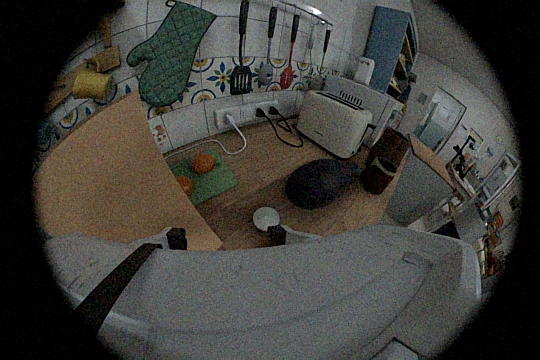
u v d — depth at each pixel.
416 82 1.938
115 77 0.141
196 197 0.309
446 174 0.794
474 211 0.277
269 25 0.257
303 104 0.489
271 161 0.437
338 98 0.473
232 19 0.222
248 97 0.489
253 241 0.268
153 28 0.119
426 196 0.928
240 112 0.487
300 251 0.053
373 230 0.070
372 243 0.055
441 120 2.958
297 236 0.089
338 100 0.429
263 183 0.374
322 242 0.061
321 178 0.239
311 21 0.330
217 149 0.452
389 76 0.605
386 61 0.553
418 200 1.013
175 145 0.425
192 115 0.399
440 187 0.779
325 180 0.240
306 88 0.626
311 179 0.238
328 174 0.249
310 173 0.244
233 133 0.529
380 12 0.304
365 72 0.557
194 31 0.172
